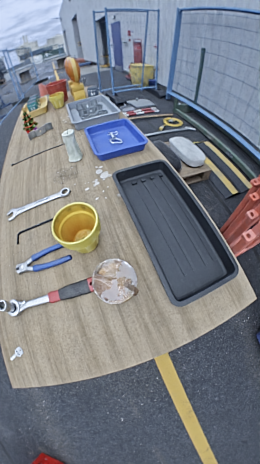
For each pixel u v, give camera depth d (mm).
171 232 420
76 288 354
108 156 553
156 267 345
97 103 828
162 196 474
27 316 339
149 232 423
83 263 398
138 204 465
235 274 324
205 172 1563
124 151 558
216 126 2217
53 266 391
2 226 465
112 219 451
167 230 423
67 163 578
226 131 2077
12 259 410
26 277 386
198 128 2147
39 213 477
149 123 2292
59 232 361
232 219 1054
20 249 424
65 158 594
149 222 437
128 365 288
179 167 1469
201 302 341
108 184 511
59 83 805
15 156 652
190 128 2157
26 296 363
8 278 385
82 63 6542
